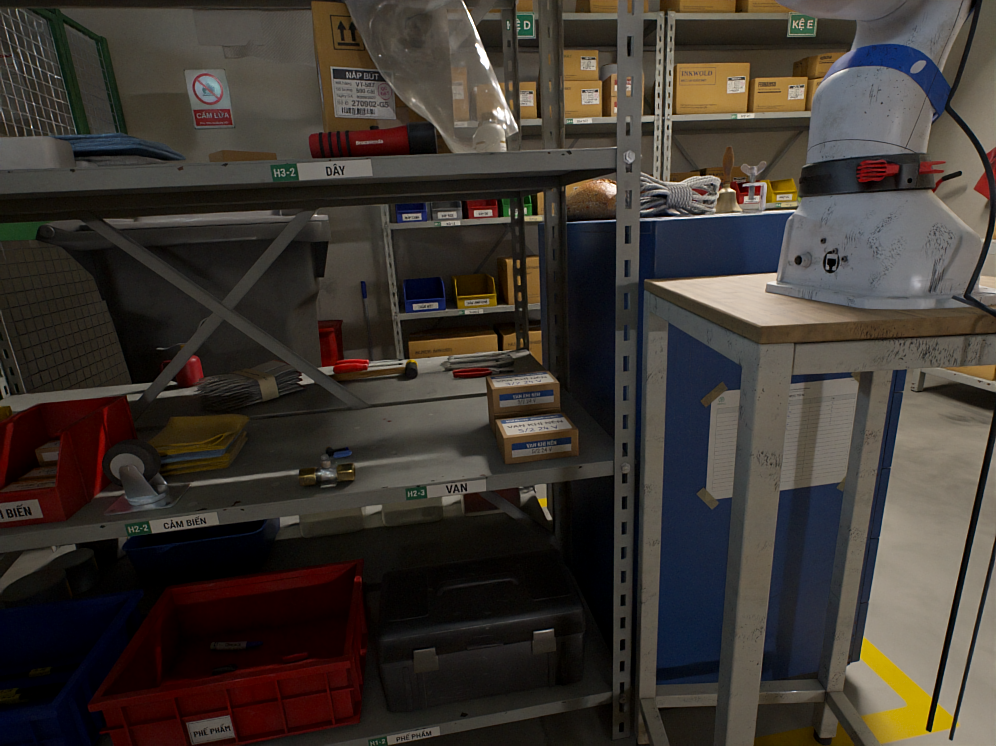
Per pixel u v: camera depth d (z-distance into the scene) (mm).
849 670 1188
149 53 2714
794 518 1021
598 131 3071
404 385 1385
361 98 766
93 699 895
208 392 1265
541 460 909
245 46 1378
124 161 824
